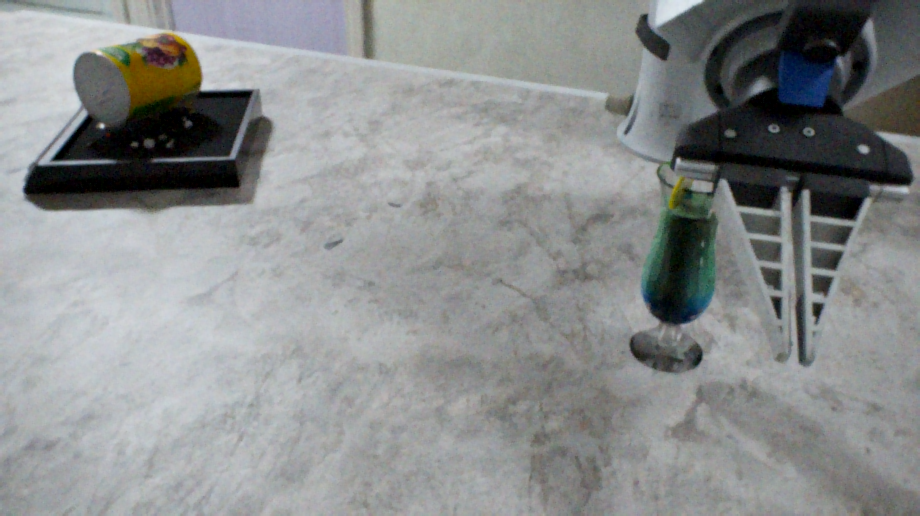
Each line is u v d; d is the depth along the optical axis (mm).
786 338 376
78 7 3079
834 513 447
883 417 514
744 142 433
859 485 464
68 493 454
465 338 581
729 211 417
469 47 2458
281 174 812
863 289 641
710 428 504
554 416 512
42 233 705
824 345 578
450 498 453
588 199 772
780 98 433
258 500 451
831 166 425
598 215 744
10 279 642
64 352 563
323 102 989
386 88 1035
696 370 552
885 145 429
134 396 524
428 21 2470
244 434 495
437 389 533
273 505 448
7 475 465
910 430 504
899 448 490
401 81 1058
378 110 968
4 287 632
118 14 2900
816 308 389
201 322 595
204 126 853
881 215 750
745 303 623
